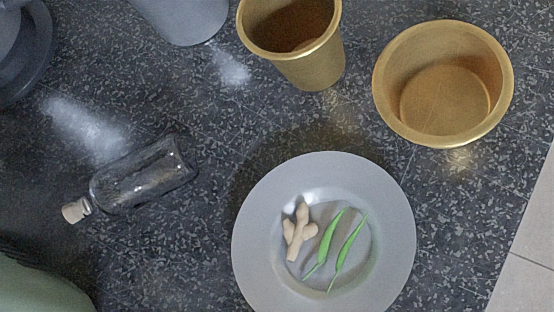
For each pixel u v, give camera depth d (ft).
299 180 1.346
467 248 1.303
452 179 1.359
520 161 1.360
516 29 1.476
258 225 1.318
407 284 1.287
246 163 1.414
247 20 1.278
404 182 1.365
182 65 1.522
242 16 1.258
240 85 1.487
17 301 1.033
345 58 1.488
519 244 4.096
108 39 1.573
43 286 1.114
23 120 1.511
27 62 1.544
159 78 1.515
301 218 1.311
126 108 1.494
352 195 1.338
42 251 1.381
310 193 1.349
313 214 1.355
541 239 4.095
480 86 1.428
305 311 1.246
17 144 1.488
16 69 1.524
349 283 1.291
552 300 3.950
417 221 1.332
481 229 1.314
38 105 1.522
